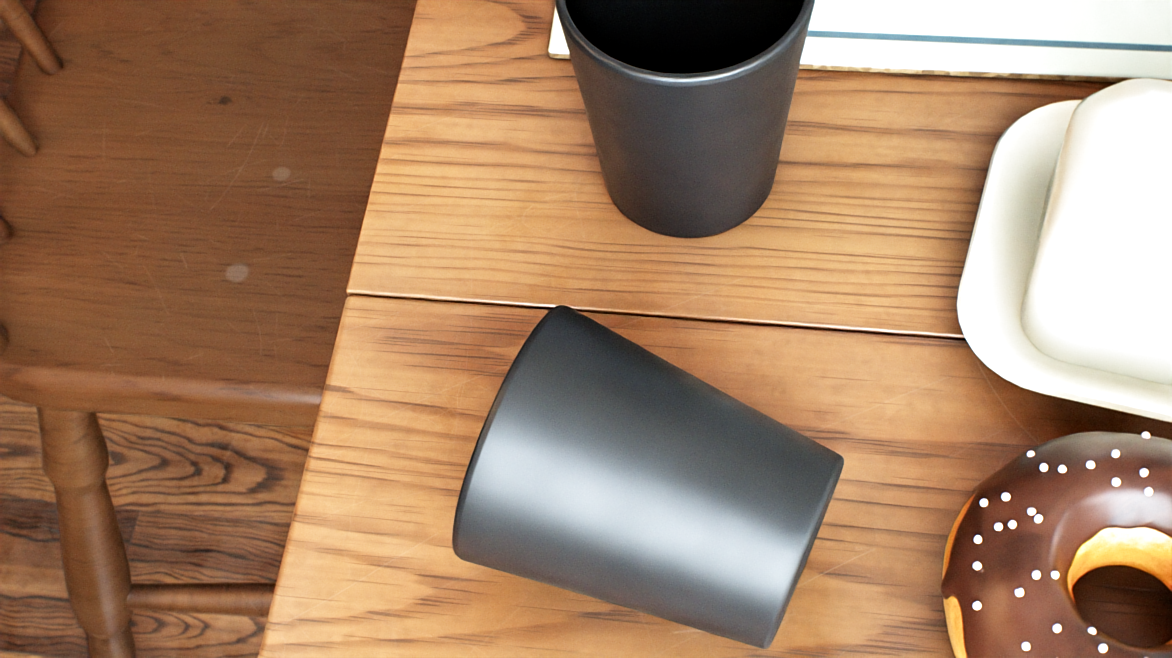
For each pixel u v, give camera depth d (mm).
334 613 557
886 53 661
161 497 1460
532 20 687
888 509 565
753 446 508
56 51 1111
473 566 563
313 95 1079
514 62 676
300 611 558
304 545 570
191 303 1001
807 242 623
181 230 1030
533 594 556
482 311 615
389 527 572
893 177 636
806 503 501
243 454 1477
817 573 555
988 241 600
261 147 1060
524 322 612
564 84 669
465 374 602
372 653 549
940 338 600
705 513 499
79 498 1113
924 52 660
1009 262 603
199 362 979
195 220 1033
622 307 613
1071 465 523
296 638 553
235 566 1422
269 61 1096
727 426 511
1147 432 574
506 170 648
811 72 665
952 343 597
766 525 498
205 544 1434
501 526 509
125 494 1463
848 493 569
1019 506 516
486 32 685
